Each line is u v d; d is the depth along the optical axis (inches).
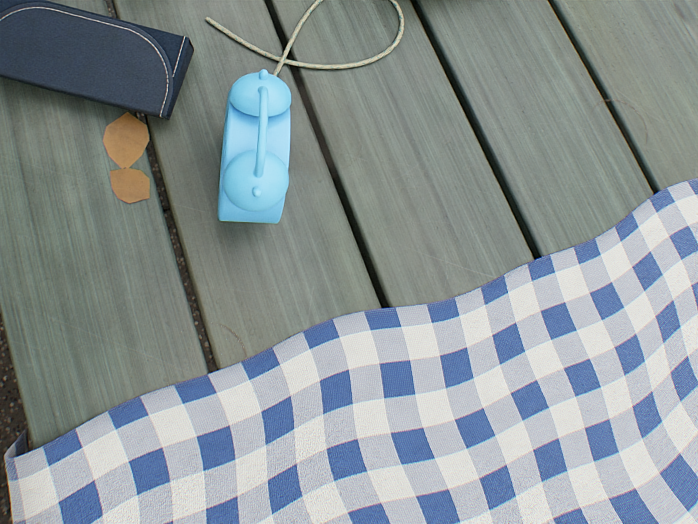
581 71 25.41
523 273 21.57
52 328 18.78
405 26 25.10
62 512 16.50
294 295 20.24
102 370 18.50
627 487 19.07
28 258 19.52
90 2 23.52
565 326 20.99
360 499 17.94
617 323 21.27
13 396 42.00
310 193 21.71
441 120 23.60
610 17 26.75
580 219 22.75
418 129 23.31
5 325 18.62
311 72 23.65
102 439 17.58
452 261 21.45
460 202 22.37
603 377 20.42
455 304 20.81
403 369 19.72
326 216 21.46
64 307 19.09
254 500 17.55
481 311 20.83
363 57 24.24
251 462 17.99
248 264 20.44
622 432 19.73
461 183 22.67
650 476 19.30
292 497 17.72
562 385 20.15
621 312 21.45
